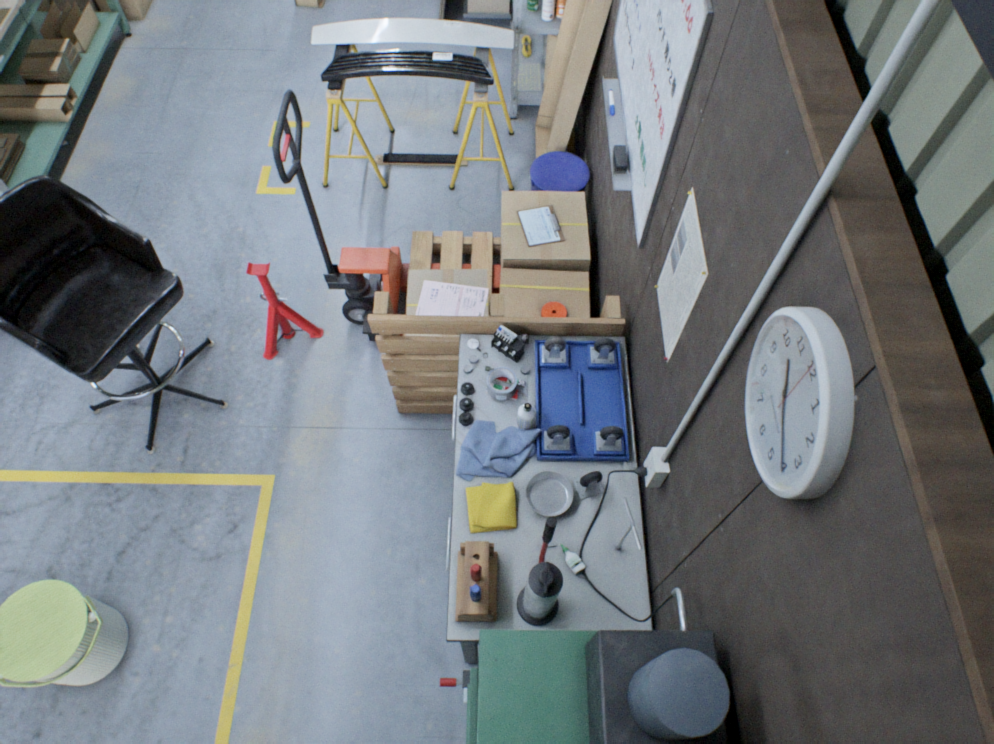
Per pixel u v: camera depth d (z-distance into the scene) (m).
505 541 2.087
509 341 2.340
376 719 2.556
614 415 2.296
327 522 2.921
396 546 2.877
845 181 1.002
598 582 2.033
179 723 2.533
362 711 2.568
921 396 0.827
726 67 1.456
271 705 2.571
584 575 2.037
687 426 1.690
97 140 4.011
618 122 2.554
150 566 2.813
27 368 3.254
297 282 3.535
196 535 2.880
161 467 3.025
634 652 1.346
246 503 2.954
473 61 3.386
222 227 3.704
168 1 4.684
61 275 2.583
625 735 1.274
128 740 2.501
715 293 1.510
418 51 3.346
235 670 2.627
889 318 0.883
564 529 2.109
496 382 2.354
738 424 1.356
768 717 1.182
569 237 3.160
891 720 0.819
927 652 0.754
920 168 1.041
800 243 1.091
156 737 2.509
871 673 0.865
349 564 2.836
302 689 2.601
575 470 2.205
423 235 3.561
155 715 2.544
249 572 2.810
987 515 0.755
